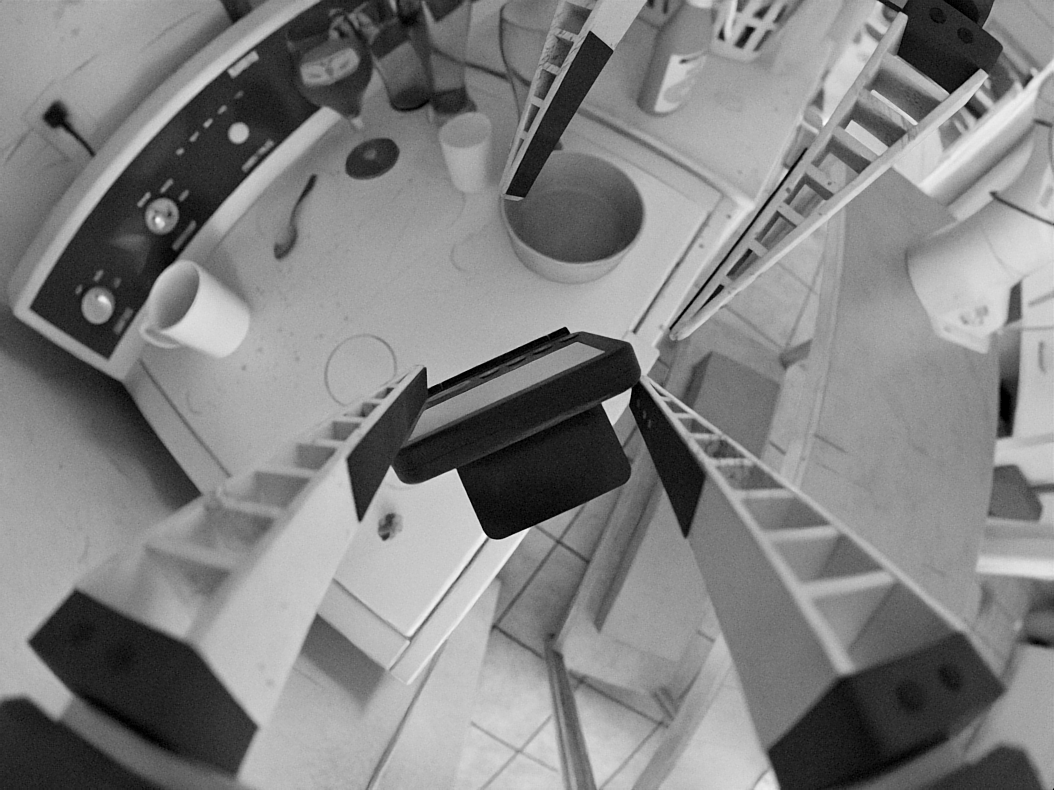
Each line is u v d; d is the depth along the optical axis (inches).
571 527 49.37
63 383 14.67
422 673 19.55
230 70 13.89
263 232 17.93
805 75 21.87
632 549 41.40
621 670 40.01
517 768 41.79
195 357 16.47
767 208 3.80
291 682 12.43
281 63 15.57
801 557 2.41
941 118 2.34
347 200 18.24
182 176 14.88
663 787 12.03
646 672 39.89
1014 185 9.59
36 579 6.50
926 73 2.57
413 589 14.45
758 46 22.26
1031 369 24.41
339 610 14.40
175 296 14.50
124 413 18.57
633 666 40.10
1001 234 10.90
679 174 18.93
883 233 17.89
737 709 12.82
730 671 13.24
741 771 12.04
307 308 16.95
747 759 12.18
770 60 22.03
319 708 12.14
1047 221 8.26
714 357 43.90
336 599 14.50
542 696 44.40
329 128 19.68
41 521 8.16
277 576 2.17
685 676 44.71
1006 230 10.55
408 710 15.61
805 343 42.95
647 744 42.44
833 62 54.58
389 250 17.55
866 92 2.68
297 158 19.24
